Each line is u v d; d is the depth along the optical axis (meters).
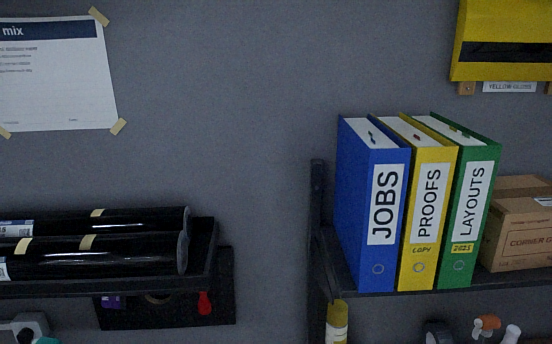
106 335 1.160
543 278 0.797
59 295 0.802
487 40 0.834
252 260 1.085
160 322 1.132
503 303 1.215
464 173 0.671
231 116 0.912
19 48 0.819
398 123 0.838
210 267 0.846
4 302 1.089
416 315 1.208
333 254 0.894
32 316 1.090
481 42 0.836
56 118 0.886
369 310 1.187
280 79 0.884
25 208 0.974
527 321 1.257
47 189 0.957
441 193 0.684
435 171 0.666
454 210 0.700
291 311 1.169
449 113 0.945
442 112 0.943
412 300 1.182
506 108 0.949
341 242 0.916
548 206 0.793
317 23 0.841
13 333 1.137
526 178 0.941
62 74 0.848
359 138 0.712
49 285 0.790
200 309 1.074
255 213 1.024
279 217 1.034
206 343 1.198
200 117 0.908
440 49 0.881
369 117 0.895
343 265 0.853
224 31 0.836
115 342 1.174
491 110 0.949
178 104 0.893
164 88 0.876
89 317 1.128
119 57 0.843
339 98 0.912
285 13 0.829
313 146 0.956
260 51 0.857
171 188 0.978
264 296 1.139
